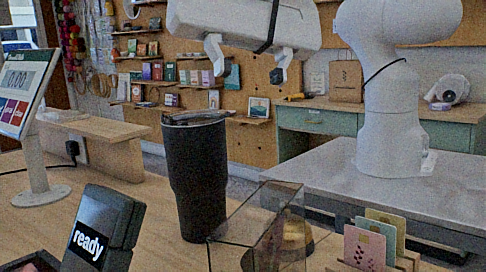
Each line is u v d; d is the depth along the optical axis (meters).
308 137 2.957
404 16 0.783
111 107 4.829
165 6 3.644
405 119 0.855
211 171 0.626
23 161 1.200
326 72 2.740
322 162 1.008
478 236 0.659
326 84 2.762
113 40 4.376
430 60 2.268
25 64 0.842
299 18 0.527
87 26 4.714
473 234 0.661
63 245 0.690
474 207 0.720
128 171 0.956
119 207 0.373
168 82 3.733
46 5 5.055
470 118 1.848
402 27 0.794
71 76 5.311
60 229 0.750
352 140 1.178
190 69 3.615
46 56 0.784
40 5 5.005
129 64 4.273
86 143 1.077
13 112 0.799
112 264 0.366
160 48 3.841
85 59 5.030
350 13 0.862
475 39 2.044
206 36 0.473
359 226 0.523
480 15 2.005
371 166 0.898
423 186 0.824
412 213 0.723
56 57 0.770
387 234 0.498
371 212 0.538
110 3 4.153
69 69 5.199
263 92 3.092
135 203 0.377
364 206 0.785
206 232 0.657
